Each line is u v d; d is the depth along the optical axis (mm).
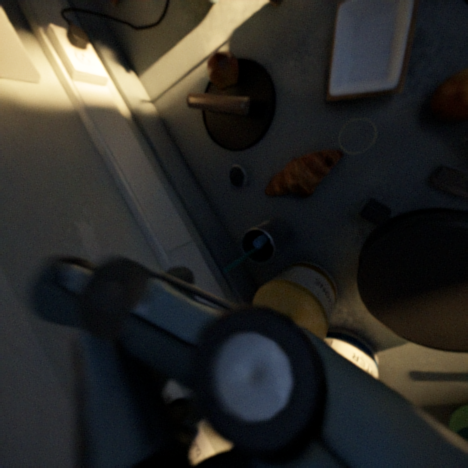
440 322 343
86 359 64
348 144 403
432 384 433
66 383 303
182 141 610
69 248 371
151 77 609
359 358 435
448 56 308
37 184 378
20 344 290
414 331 366
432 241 322
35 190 372
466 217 325
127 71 617
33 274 327
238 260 429
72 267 63
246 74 460
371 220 362
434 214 345
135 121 582
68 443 281
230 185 556
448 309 334
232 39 463
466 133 319
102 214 430
